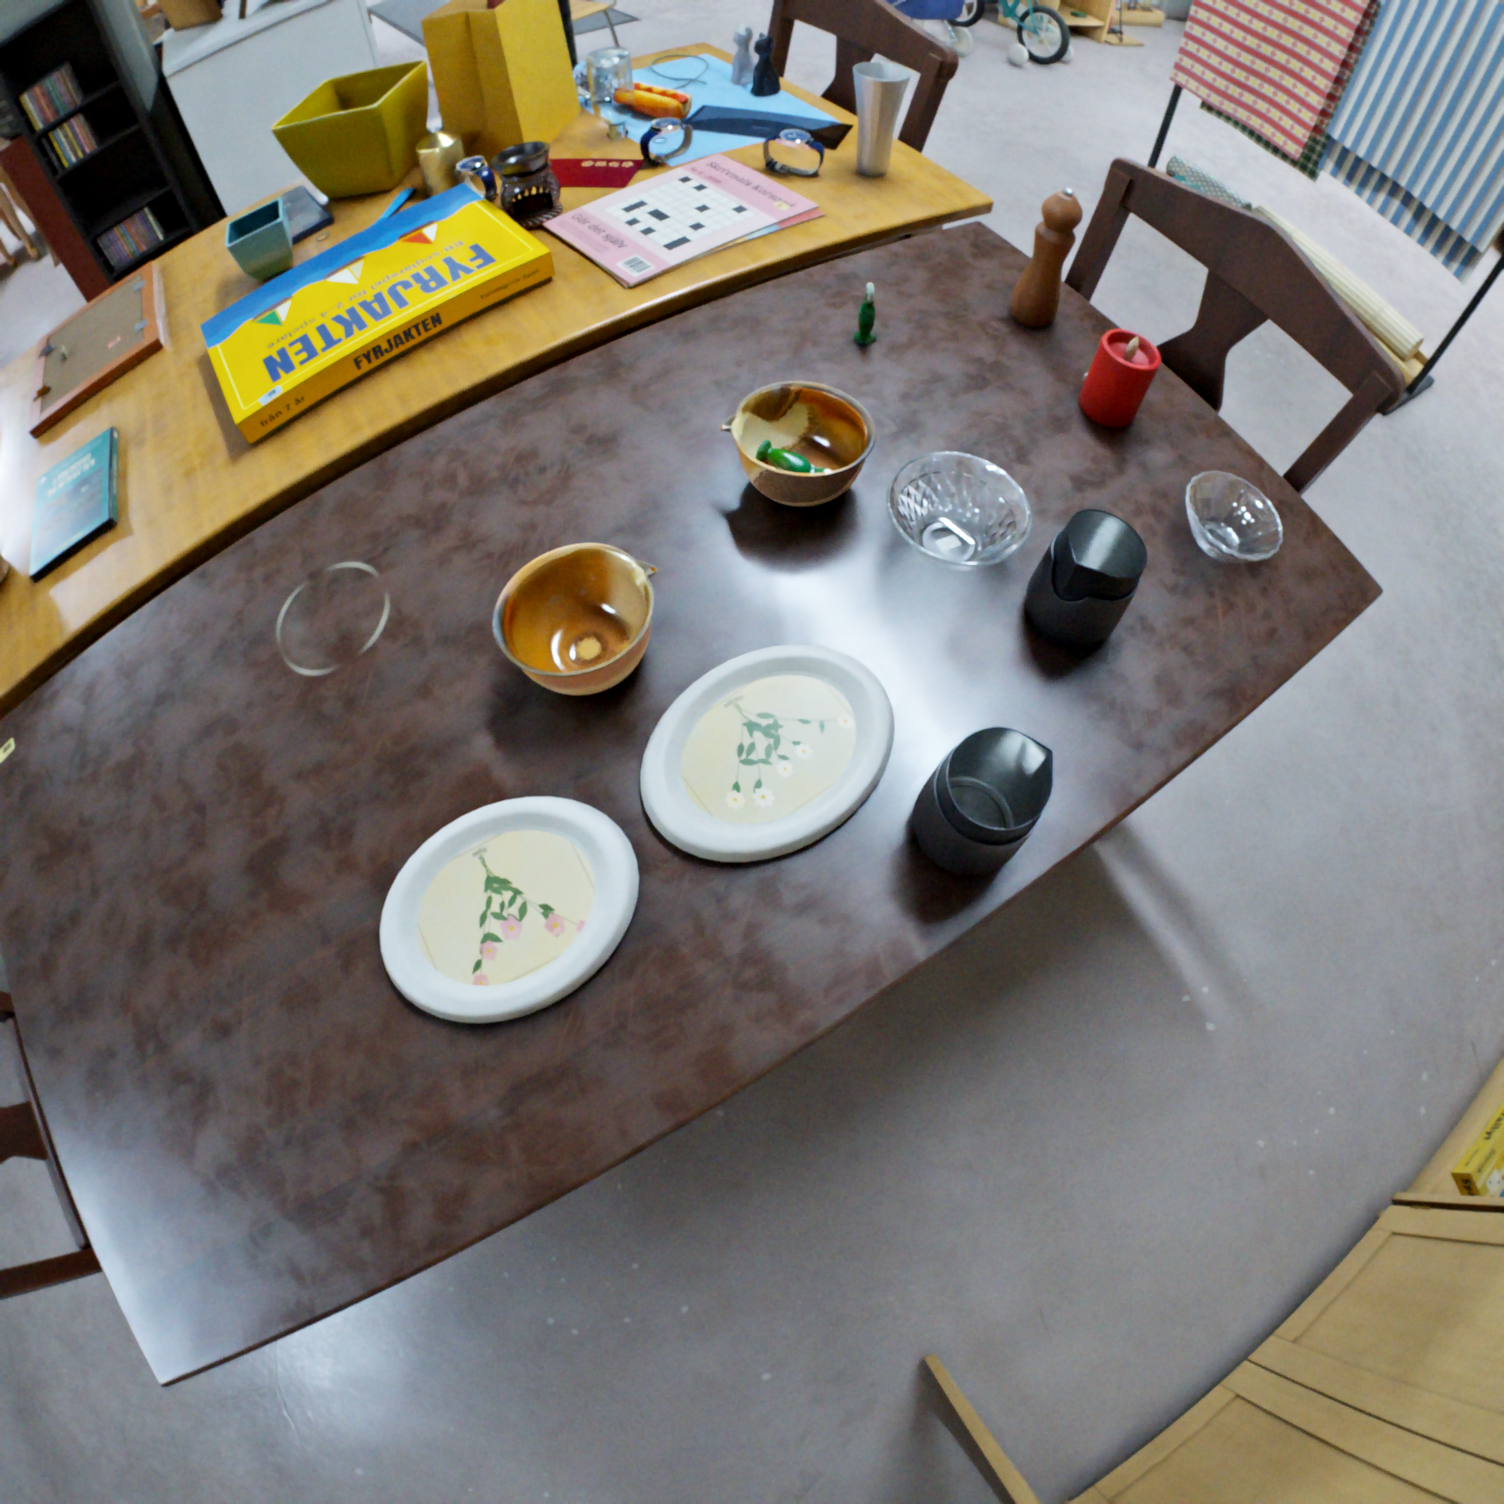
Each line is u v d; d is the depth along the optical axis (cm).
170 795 60.6
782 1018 55.8
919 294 84.7
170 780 61.1
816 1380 105.5
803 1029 55.6
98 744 62.2
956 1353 107.1
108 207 141.1
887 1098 123.1
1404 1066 122.8
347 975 55.8
